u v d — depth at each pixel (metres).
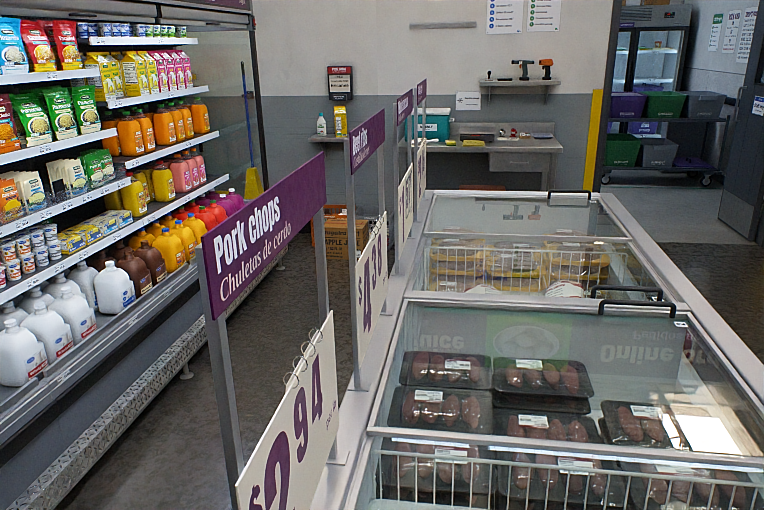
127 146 3.244
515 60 4.329
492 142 4.328
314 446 0.936
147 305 2.805
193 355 3.212
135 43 3.270
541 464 1.200
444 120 4.329
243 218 0.611
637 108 6.399
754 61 4.772
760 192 4.627
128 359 2.668
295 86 4.807
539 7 4.312
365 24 4.549
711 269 4.241
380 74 4.665
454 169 4.843
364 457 1.157
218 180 4.138
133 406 2.470
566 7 4.286
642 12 7.580
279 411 0.753
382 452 1.248
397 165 1.863
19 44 2.485
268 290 4.045
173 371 2.797
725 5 6.768
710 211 5.647
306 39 4.660
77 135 2.813
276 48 4.722
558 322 1.660
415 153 2.482
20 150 2.398
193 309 3.281
